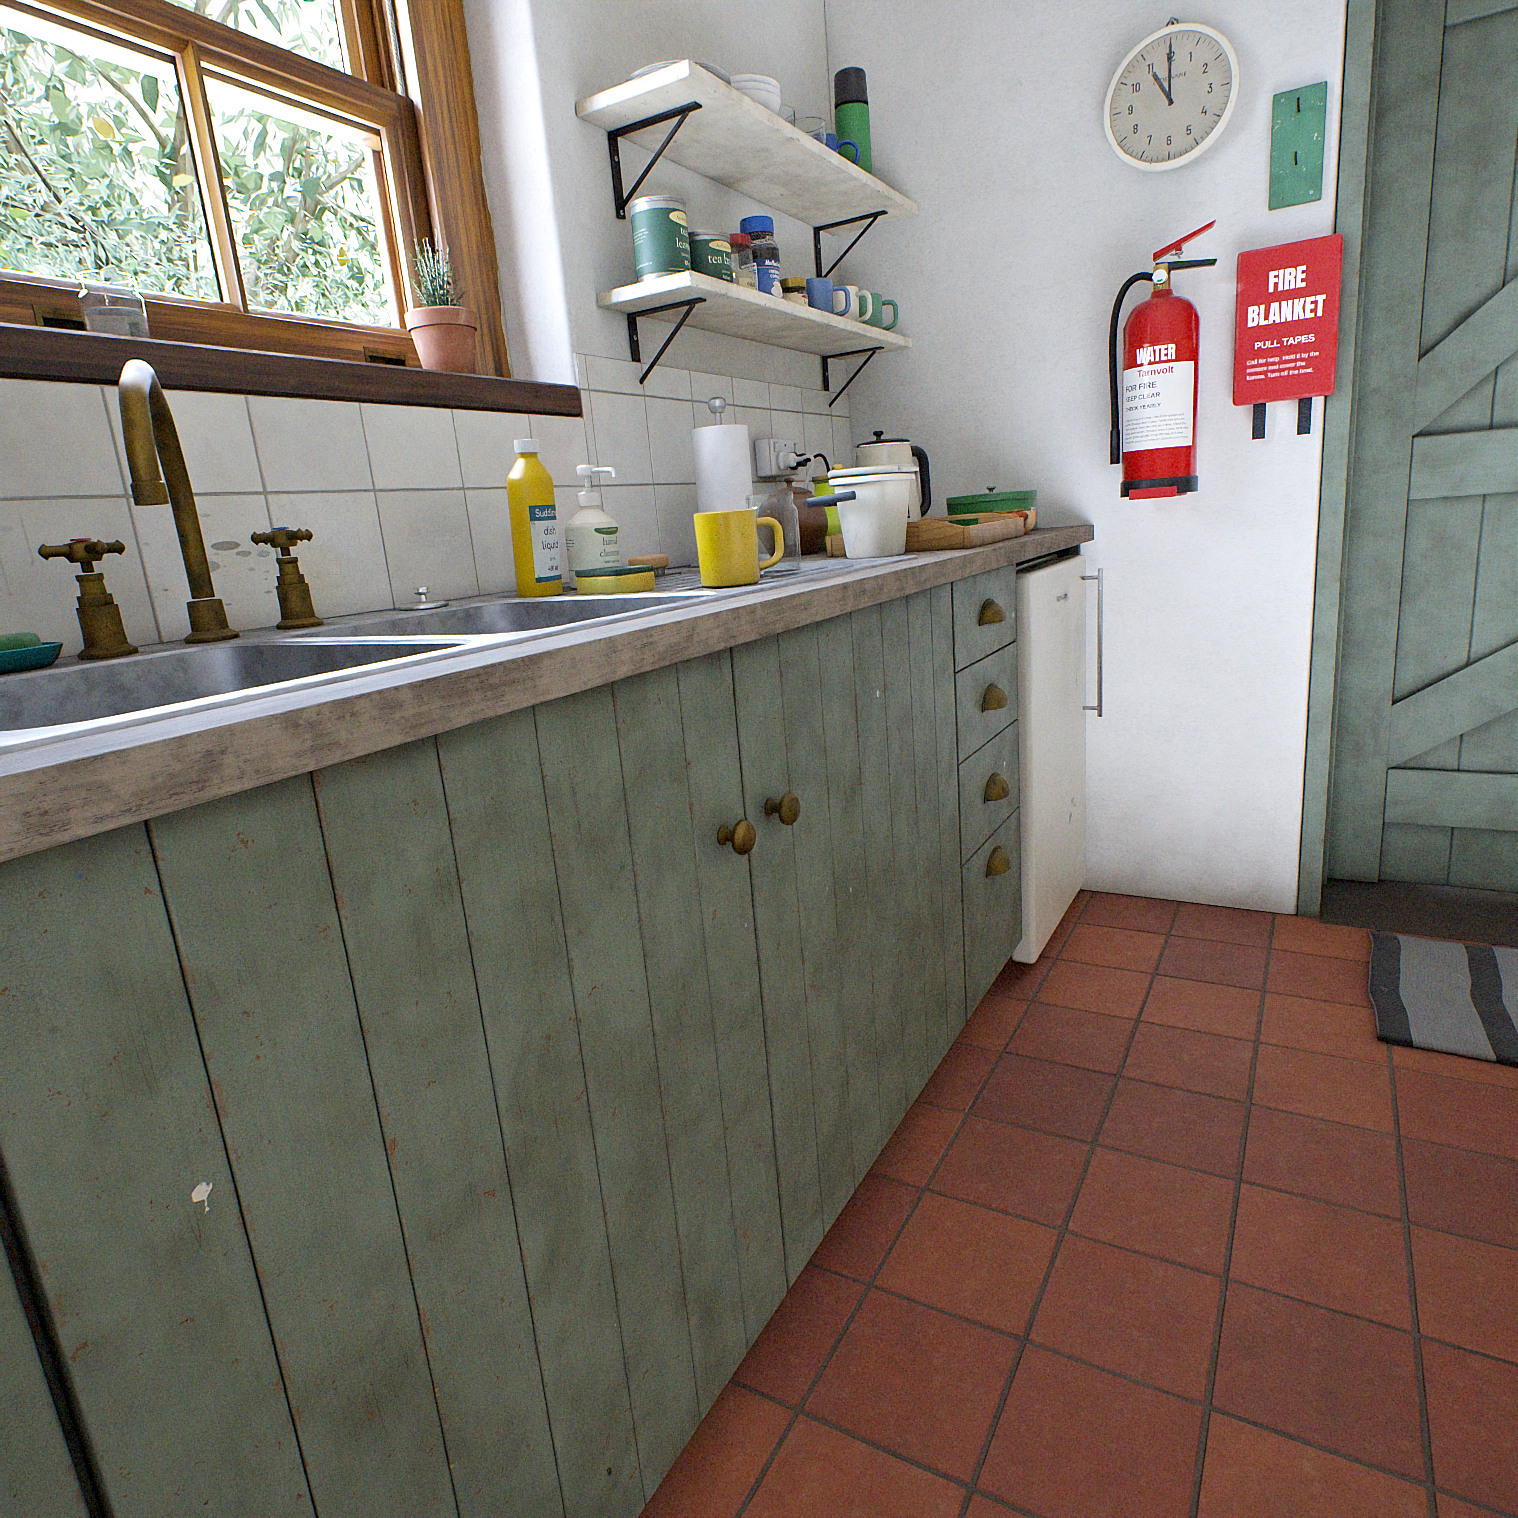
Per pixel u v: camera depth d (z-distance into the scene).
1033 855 1.916
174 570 1.021
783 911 1.054
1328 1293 1.174
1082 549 2.223
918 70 2.145
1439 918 2.098
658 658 0.782
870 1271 1.268
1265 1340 1.117
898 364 2.330
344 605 1.200
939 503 2.364
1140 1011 1.843
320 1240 0.571
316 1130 0.565
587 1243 0.789
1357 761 2.255
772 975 1.040
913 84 2.158
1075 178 2.045
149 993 0.480
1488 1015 1.714
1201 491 2.071
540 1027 0.727
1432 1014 1.734
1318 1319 1.139
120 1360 0.477
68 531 0.933
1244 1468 0.976
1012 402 2.221
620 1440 0.843
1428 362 2.011
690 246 1.618
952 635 1.498
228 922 0.513
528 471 1.250
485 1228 0.688
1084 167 2.031
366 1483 0.609
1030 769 1.871
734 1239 0.998
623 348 1.655
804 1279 1.263
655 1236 0.873
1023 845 1.914
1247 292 1.905
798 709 1.061
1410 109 1.925
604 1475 0.825
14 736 0.480
